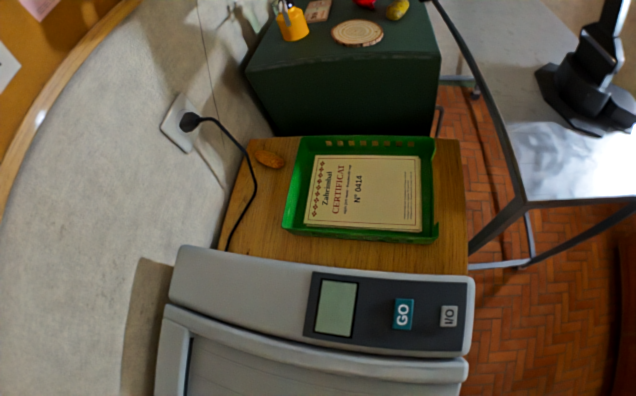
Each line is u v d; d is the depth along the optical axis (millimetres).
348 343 220
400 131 661
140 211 340
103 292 261
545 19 463
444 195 456
